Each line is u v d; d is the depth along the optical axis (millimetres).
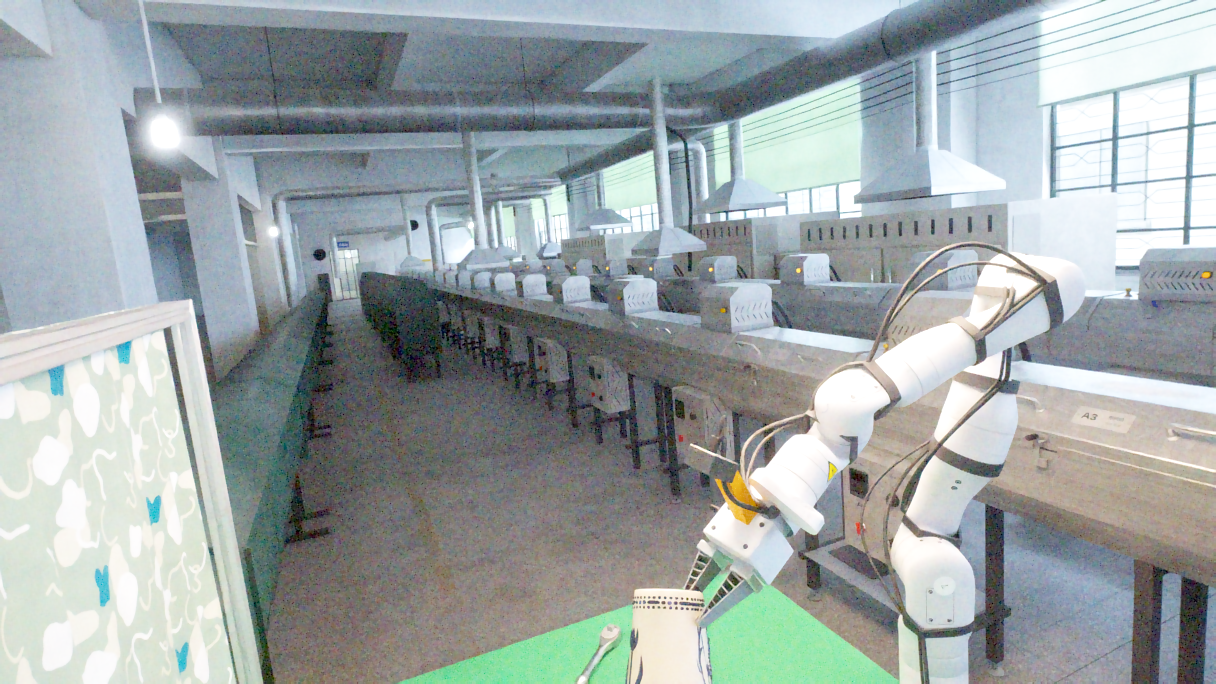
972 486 882
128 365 828
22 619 505
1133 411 1471
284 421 2943
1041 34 5776
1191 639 1615
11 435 515
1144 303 2698
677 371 3329
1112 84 5320
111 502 701
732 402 2935
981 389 856
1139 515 1417
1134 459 1411
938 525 935
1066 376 1736
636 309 4106
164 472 892
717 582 1443
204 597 1000
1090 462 1494
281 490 2492
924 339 804
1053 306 792
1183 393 1499
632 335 3789
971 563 2862
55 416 600
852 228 5805
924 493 926
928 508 928
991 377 846
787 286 4832
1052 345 2992
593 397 4343
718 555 737
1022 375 1786
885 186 5553
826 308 4353
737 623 1287
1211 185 4922
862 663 1139
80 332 578
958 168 5361
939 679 894
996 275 846
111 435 719
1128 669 2139
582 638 1284
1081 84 5533
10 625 487
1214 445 1311
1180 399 1462
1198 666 1617
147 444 853
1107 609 2459
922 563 876
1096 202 4851
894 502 1955
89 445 672
